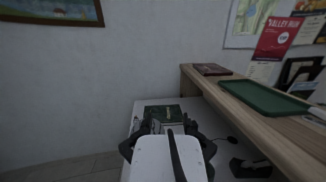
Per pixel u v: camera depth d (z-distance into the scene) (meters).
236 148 0.706
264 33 1.135
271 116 0.412
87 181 1.245
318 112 0.382
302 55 1.311
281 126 0.380
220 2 0.991
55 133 1.241
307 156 0.297
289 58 1.264
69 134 1.270
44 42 0.926
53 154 1.336
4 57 0.935
